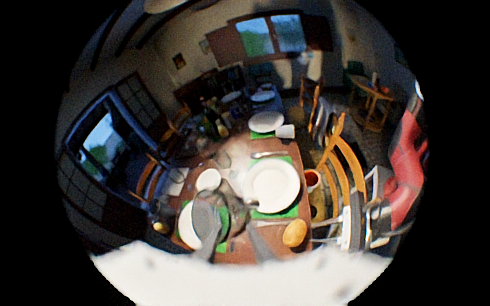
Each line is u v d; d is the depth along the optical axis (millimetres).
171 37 1521
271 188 449
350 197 142
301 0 613
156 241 1001
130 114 1384
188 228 415
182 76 2448
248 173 517
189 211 470
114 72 835
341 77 1846
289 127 558
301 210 354
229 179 557
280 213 371
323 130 633
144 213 1377
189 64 2195
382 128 939
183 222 431
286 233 277
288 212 363
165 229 396
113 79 872
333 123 519
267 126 719
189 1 597
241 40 1724
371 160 833
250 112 922
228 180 555
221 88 2713
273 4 909
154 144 2014
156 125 1979
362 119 1133
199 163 705
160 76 2076
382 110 940
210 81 2355
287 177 451
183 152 847
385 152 734
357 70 1325
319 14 772
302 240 251
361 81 847
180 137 1225
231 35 1604
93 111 1229
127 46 794
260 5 982
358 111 1253
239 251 314
